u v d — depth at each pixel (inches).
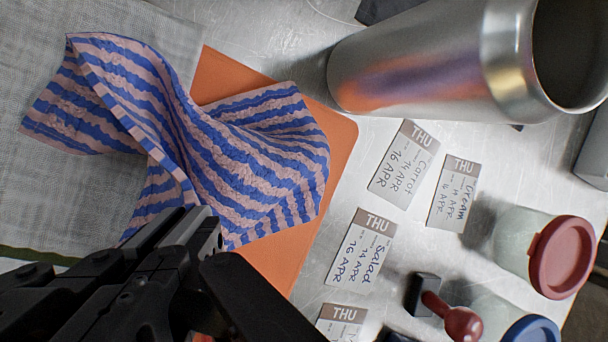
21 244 8.03
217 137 6.86
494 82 4.81
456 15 5.23
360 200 11.45
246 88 9.49
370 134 11.21
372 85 7.76
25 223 8.00
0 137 7.59
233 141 7.00
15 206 7.88
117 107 5.60
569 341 54.72
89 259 3.79
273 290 2.95
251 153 7.21
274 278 10.65
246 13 9.30
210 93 9.18
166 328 3.07
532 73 4.45
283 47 9.79
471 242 13.57
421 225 12.53
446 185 12.61
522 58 4.47
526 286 15.21
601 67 5.25
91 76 5.68
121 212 8.58
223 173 6.95
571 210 15.54
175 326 3.68
